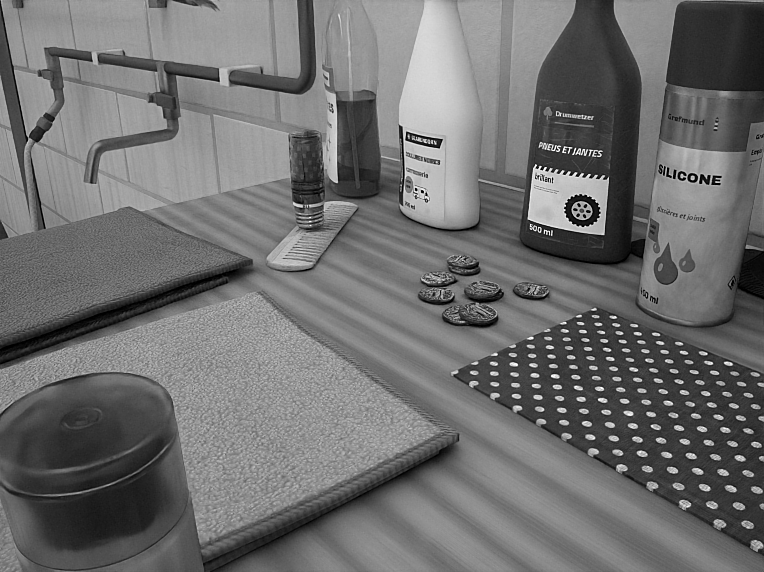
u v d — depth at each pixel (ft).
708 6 1.270
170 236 2.009
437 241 2.015
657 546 0.917
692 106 1.343
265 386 1.237
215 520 0.928
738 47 1.266
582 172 1.762
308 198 1.990
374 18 2.892
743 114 1.313
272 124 3.703
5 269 1.772
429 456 1.101
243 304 1.545
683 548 0.912
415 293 1.685
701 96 1.326
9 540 0.879
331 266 1.854
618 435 1.138
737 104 1.306
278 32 3.423
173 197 4.914
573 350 1.402
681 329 1.488
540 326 1.514
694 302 1.476
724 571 0.873
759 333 1.463
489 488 1.035
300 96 3.433
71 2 5.392
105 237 2.002
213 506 0.954
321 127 3.375
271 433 1.115
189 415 1.156
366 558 0.912
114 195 5.814
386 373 1.346
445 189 2.051
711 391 1.251
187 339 1.392
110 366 1.303
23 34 6.543
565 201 1.813
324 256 1.922
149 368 1.297
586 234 1.811
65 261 1.824
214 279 1.750
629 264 1.831
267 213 2.289
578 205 1.796
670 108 1.395
